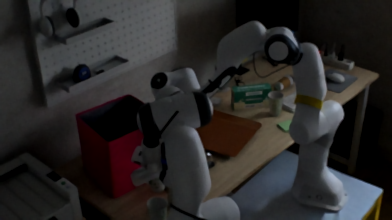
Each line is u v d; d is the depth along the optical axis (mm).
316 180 2070
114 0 2313
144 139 1849
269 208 2093
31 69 2145
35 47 2101
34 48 2110
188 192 1452
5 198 2006
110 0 2297
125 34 2427
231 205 1550
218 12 2921
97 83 2396
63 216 1969
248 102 2757
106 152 2082
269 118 2699
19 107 2162
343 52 3191
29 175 2124
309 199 2111
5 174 2070
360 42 3385
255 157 2416
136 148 1993
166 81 1978
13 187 2061
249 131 2550
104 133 2360
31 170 2121
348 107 3476
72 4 2157
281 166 2324
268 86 2758
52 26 2033
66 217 1982
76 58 2263
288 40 1838
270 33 1913
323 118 1950
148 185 2259
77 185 2267
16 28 2034
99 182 2265
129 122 2434
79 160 2421
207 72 3027
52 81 2210
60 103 2313
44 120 2278
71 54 2237
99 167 2201
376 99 3467
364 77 3059
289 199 2137
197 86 2006
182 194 1459
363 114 3235
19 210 1947
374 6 3225
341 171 3499
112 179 2140
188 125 1499
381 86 3405
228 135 2524
